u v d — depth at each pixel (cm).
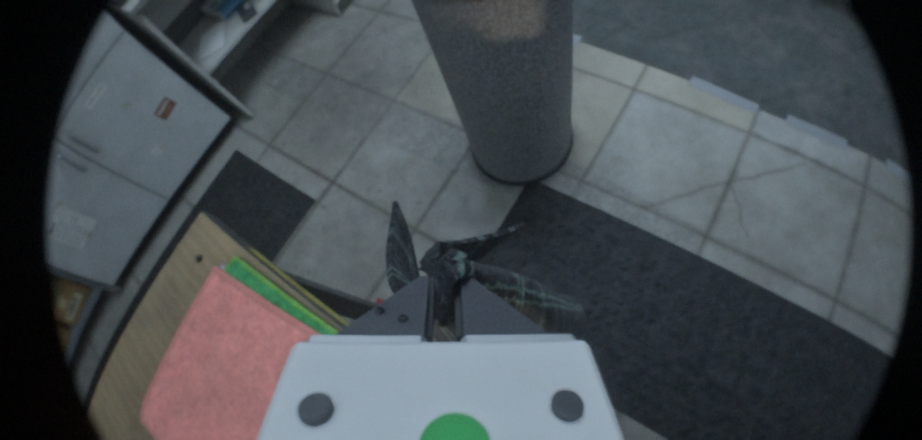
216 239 44.2
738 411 99.2
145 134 141.8
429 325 11.5
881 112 118.0
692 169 126.9
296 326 36.7
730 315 108.6
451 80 96.4
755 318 106.6
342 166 157.8
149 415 36.8
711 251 116.5
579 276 122.1
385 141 157.8
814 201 114.3
